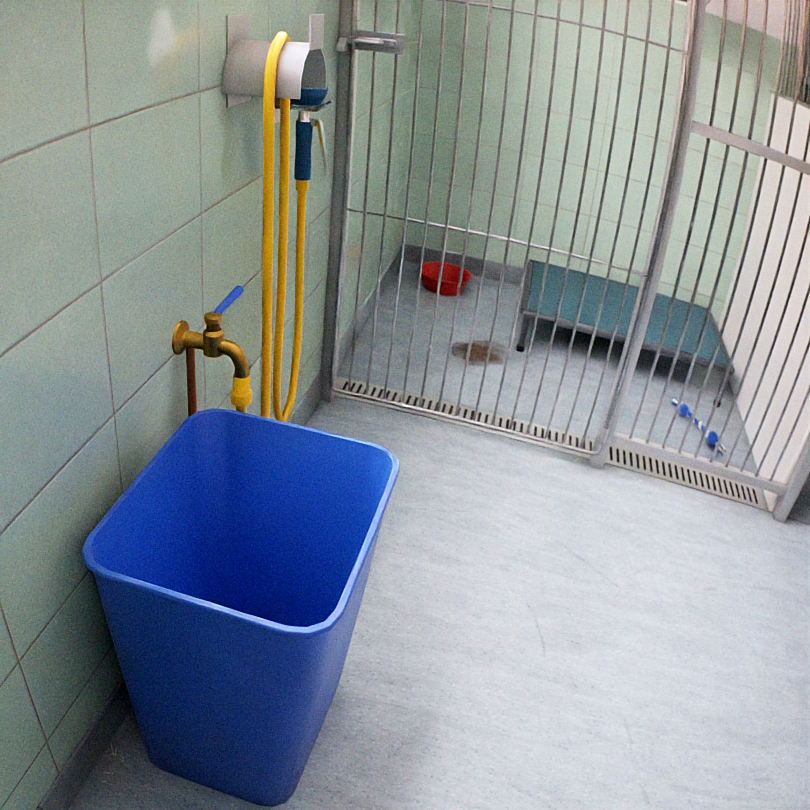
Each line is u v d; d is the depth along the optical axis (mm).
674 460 1795
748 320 2175
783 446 1727
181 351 1152
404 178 2702
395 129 2333
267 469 1198
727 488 1840
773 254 1937
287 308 1651
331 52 1475
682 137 1295
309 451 1145
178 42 870
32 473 859
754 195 2145
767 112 1936
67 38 663
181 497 1179
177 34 860
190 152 1004
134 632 962
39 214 729
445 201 2796
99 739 1235
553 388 2234
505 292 2810
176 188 998
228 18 968
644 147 2287
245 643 877
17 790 1001
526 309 2337
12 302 734
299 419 1988
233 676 936
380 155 2197
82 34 683
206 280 1187
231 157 1141
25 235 719
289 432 1140
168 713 1077
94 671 1164
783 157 1195
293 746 1028
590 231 2601
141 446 1124
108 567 995
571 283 2545
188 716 1058
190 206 1056
